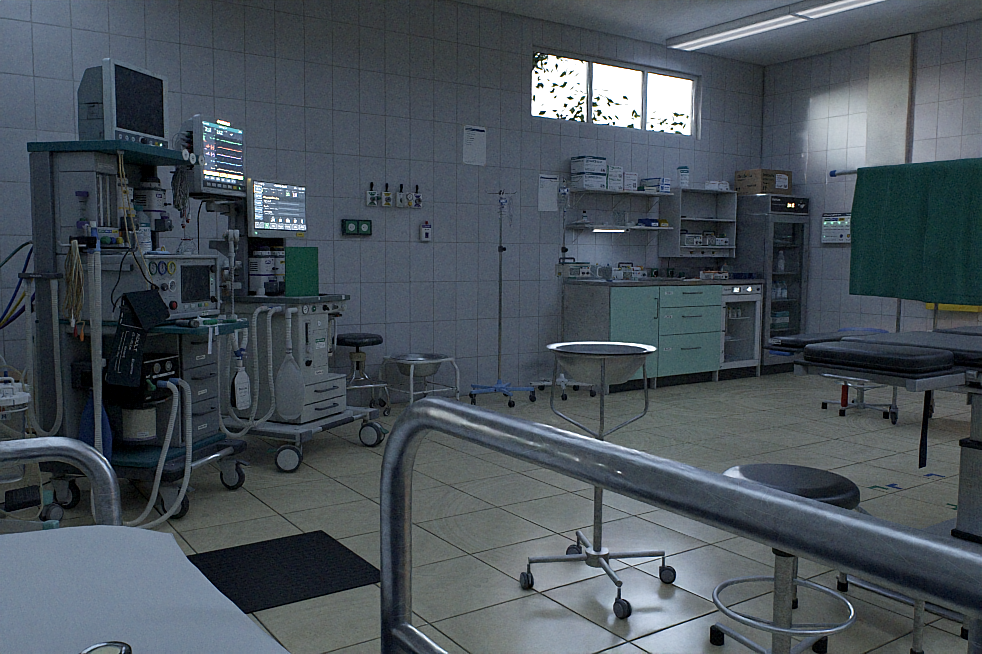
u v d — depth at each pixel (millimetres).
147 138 3718
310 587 2765
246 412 4517
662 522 3481
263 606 2614
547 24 6748
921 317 7099
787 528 296
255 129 5471
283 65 5545
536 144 6775
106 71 3483
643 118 7497
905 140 7097
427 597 2704
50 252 3451
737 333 7817
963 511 2992
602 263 7274
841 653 2343
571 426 5412
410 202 5985
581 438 400
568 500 3784
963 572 248
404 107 6074
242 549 3114
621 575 2902
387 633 565
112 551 594
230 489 3919
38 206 3447
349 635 2432
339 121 5798
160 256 3469
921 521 3519
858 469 4373
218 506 3656
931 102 6954
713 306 7244
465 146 6392
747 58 7983
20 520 3037
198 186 4008
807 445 4920
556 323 7032
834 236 7688
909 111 7089
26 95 4721
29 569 537
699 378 7323
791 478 2112
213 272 3852
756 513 307
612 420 5618
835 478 2115
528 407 6073
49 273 3404
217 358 3924
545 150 6831
